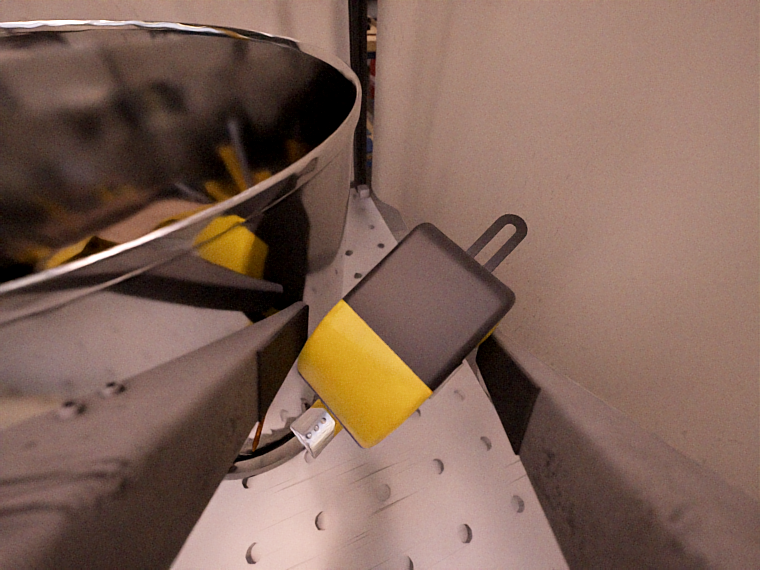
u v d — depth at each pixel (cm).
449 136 28.4
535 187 21.5
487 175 25.4
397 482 25.0
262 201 6.6
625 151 14.7
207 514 23.0
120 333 6.3
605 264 15.4
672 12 12.4
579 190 17.9
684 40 12.1
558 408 5.9
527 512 24.1
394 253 9.1
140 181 22.6
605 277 15.6
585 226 17.0
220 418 5.4
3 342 5.0
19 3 28.3
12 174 17.4
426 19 29.7
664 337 15.7
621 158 14.9
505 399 8.0
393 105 39.6
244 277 7.9
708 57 11.1
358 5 34.4
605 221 15.4
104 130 19.8
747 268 11.7
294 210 8.2
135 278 5.6
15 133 17.1
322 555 21.8
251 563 21.5
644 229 13.4
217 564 21.2
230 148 23.1
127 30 17.5
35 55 16.4
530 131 20.6
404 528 23.1
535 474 6.4
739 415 13.9
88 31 17.0
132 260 5.2
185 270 6.3
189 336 7.8
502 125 22.3
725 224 11.2
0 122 16.5
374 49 127.0
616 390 20.1
